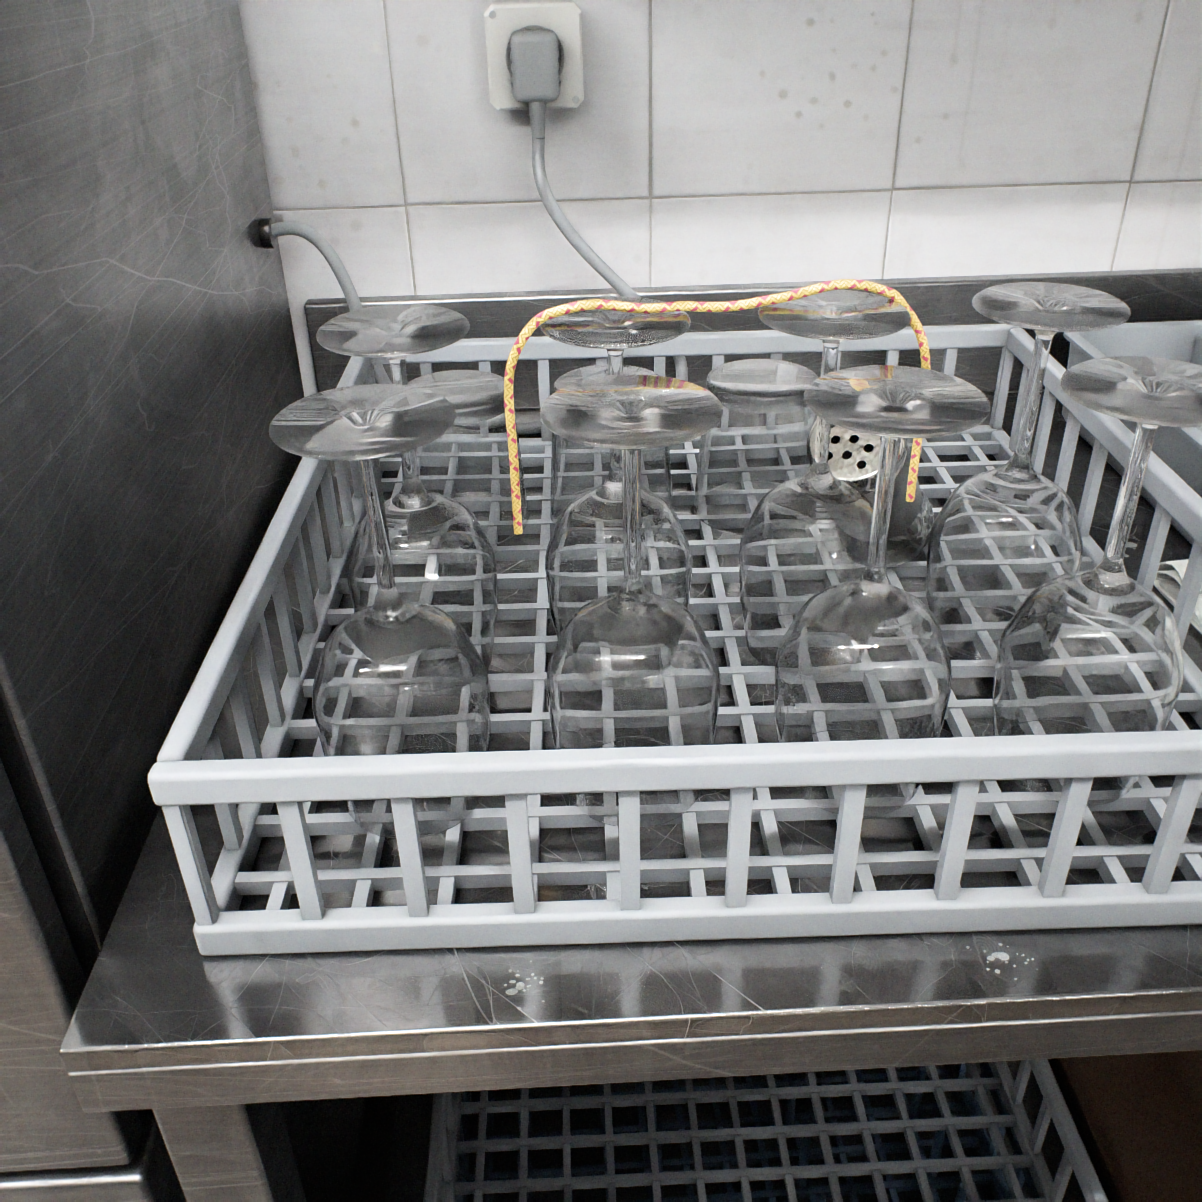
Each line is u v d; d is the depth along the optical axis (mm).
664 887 506
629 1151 1069
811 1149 1050
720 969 467
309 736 589
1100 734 435
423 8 847
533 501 803
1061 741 431
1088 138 919
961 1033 461
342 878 493
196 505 668
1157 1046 471
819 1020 452
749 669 621
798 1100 1111
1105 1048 470
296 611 712
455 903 501
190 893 460
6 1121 516
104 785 520
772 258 958
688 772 429
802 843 528
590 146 904
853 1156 1052
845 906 472
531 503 804
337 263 856
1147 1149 1042
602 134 900
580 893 504
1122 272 957
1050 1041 466
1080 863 498
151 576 591
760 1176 928
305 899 464
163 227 632
